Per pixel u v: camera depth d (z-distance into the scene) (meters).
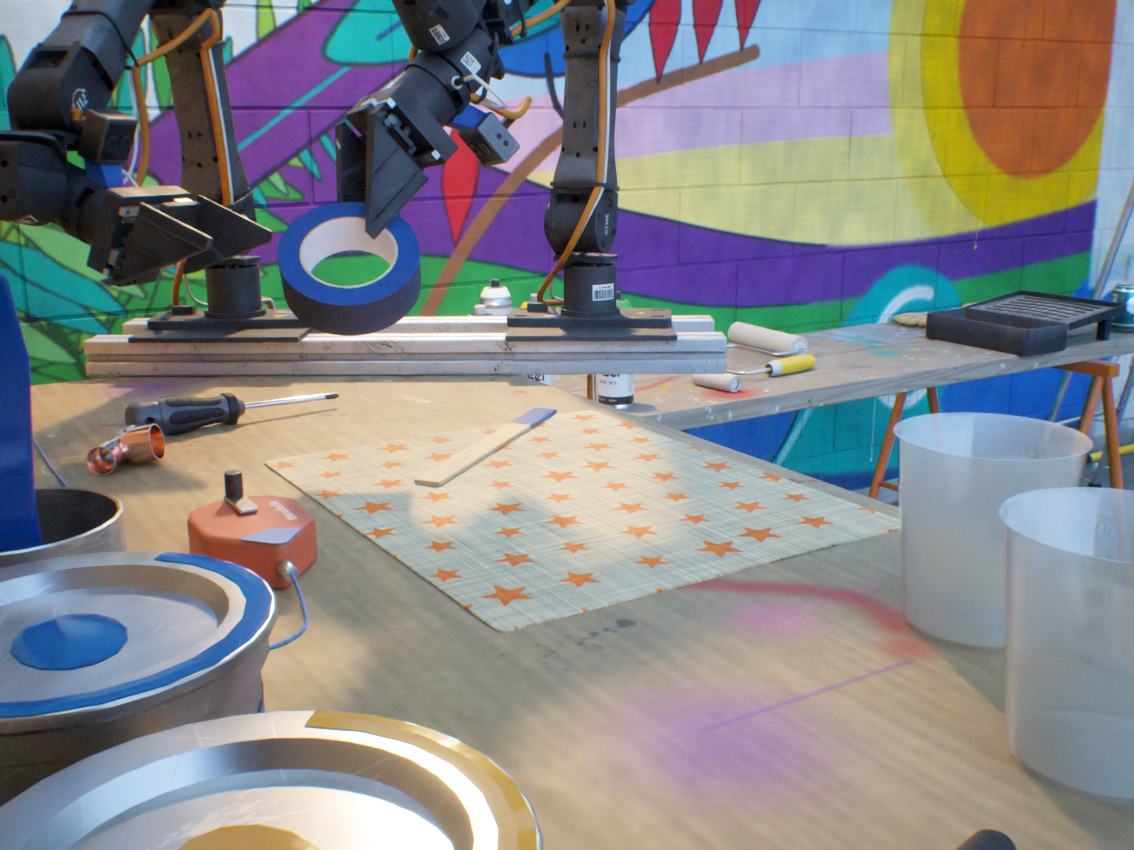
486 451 0.985
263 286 2.559
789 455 3.482
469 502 0.866
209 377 1.310
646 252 3.066
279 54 2.475
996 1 3.543
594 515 0.835
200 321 1.338
